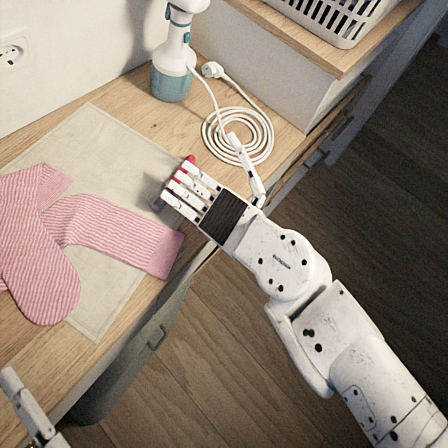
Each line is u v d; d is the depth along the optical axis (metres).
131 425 1.109
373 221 1.693
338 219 1.661
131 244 0.667
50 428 0.425
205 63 0.965
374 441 0.430
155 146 0.808
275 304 0.520
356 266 1.543
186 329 1.280
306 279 0.499
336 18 0.779
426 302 1.514
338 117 1.536
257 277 0.526
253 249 0.548
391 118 2.148
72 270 0.624
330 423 1.209
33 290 0.597
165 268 0.655
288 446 1.153
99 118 0.825
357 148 1.949
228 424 1.154
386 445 0.418
